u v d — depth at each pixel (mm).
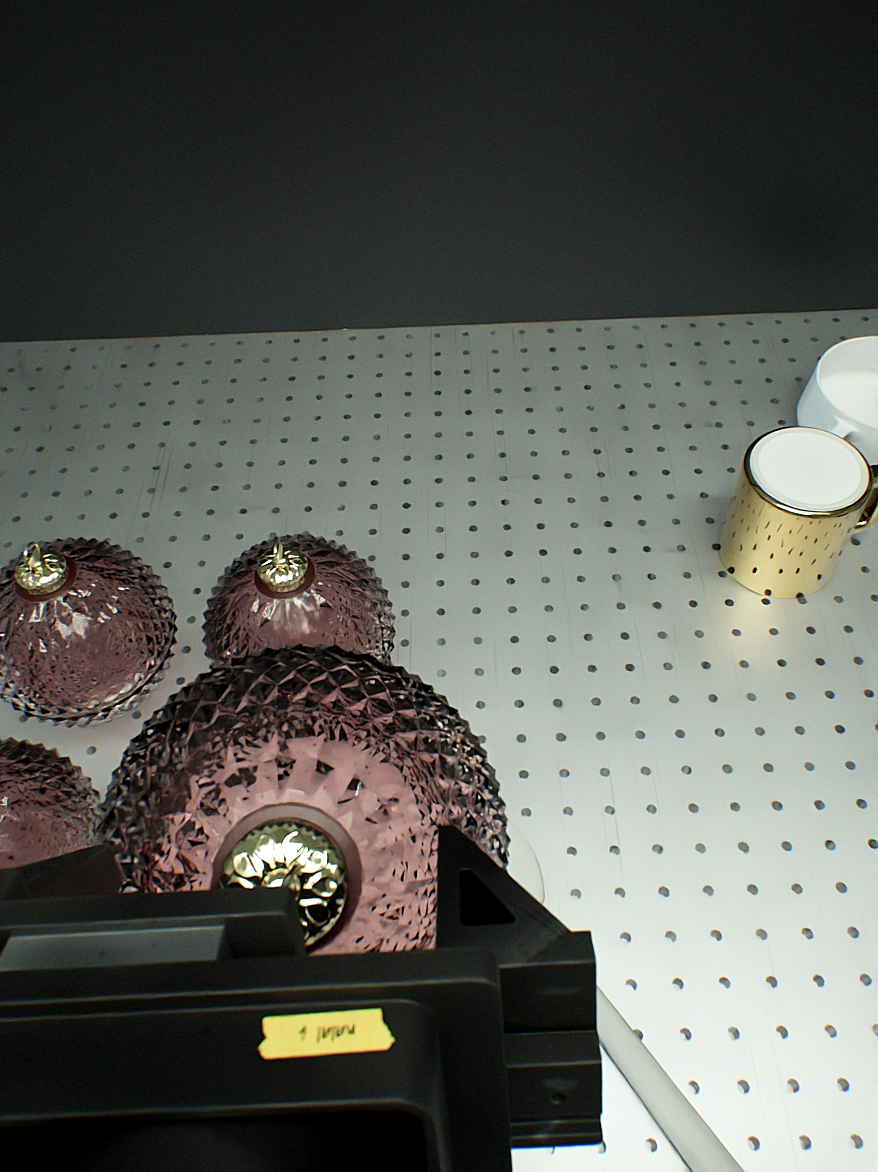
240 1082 147
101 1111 144
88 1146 144
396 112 701
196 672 646
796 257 804
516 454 757
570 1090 194
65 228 774
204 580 693
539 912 202
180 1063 150
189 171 736
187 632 666
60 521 733
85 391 822
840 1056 491
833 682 623
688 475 737
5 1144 175
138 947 171
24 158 726
